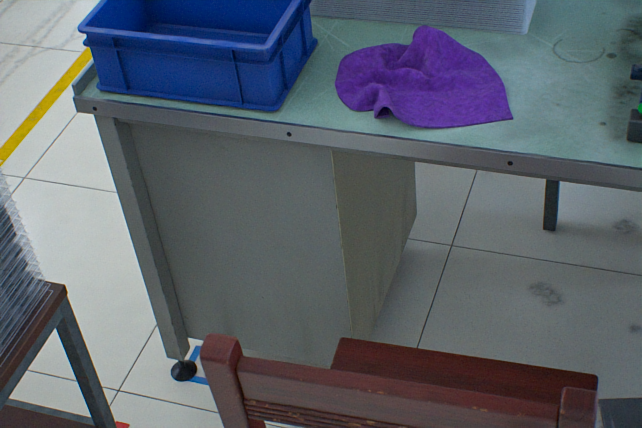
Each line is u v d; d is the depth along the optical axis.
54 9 3.483
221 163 1.807
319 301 1.974
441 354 1.634
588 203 2.517
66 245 2.593
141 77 1.692
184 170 1.850
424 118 1.590
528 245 2.431
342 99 1.647
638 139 1.496
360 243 1.963
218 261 1.992
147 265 2.005
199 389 2.208
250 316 2.077
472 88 1.635
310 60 1.748
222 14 1.801
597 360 2.160
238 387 1.085
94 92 1.741
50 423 1.965
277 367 1.060
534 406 0.992
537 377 1.582
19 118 3.027
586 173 1.490
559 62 1.672
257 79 1.614
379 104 1.577
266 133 1.644
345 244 1.864
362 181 1.911
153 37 1.614
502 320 2.267
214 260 1.994
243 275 1.996
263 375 1.059
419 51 1.675
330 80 1.698
